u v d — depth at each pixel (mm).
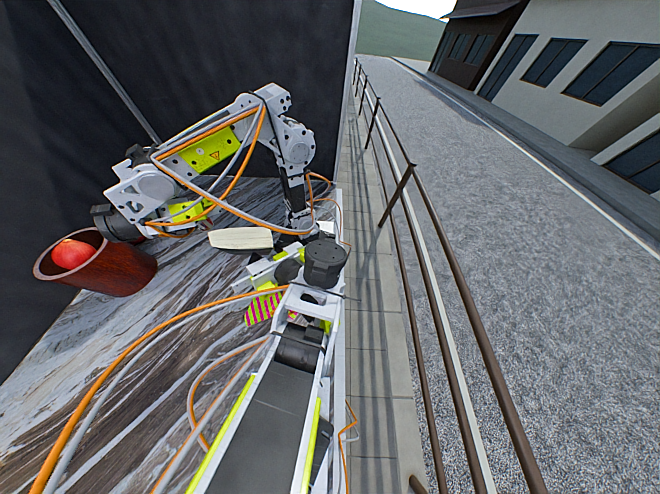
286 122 275
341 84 518
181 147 191
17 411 313
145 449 304
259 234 301
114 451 298
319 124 628
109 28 407
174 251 580
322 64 476
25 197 362
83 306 450
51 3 354
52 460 78
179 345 418
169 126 639
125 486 274
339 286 235
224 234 277
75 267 347
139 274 473
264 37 429
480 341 561
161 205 256
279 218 700
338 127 637
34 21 341
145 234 254
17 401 322
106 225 222
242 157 761
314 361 171
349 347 1192
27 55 339
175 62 473
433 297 869
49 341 393
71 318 429
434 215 915
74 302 454
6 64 316
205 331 443
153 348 408
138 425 323
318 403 134
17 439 291
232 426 107
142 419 330
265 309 488
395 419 964
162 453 304
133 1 370
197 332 440
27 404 322
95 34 416
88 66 444
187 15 392
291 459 100
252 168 814
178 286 509
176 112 597
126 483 276
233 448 98
